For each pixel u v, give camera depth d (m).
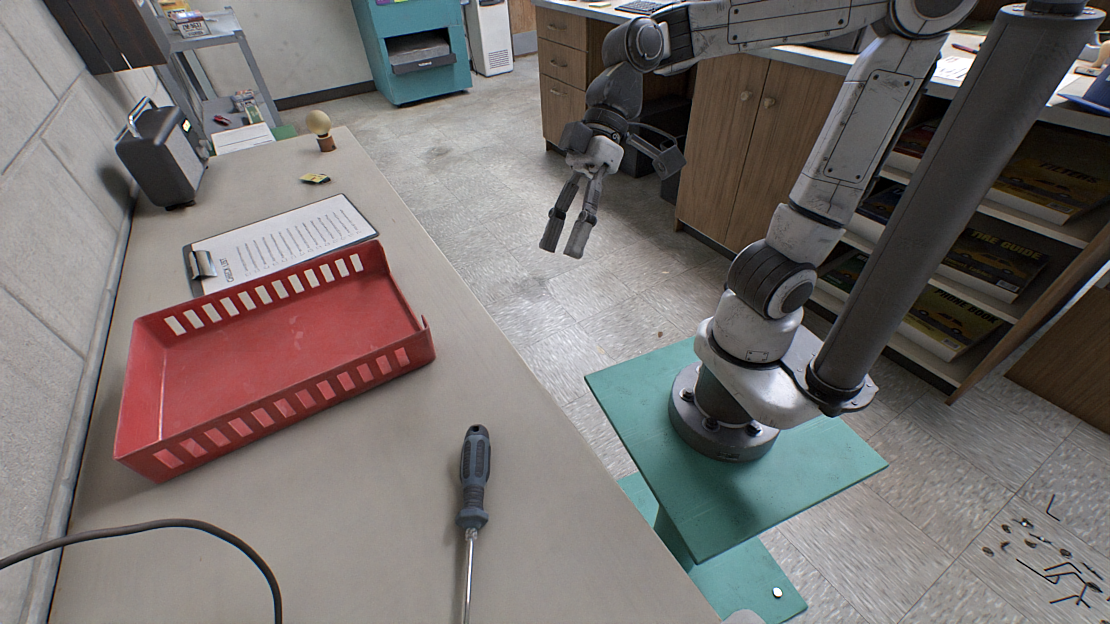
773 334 0.540
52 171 0.757
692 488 0.649
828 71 1.316
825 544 1.149
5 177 0.637
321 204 0.969
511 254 2.174
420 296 0.727
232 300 0.675
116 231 0.896
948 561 1.106
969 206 0.362
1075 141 1.419
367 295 0.729
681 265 2.039
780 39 0.429
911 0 0.383
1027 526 1.148
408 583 0.417
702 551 0.587
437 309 0.701
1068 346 1.328
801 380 0.549
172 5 1.987
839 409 0.517
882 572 1.096
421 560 0.431
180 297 0.758
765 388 0.551
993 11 1.518
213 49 3.536
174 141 0.968
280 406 0.572
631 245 2.177
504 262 2.129
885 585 1.075
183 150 0.999
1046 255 1.345
